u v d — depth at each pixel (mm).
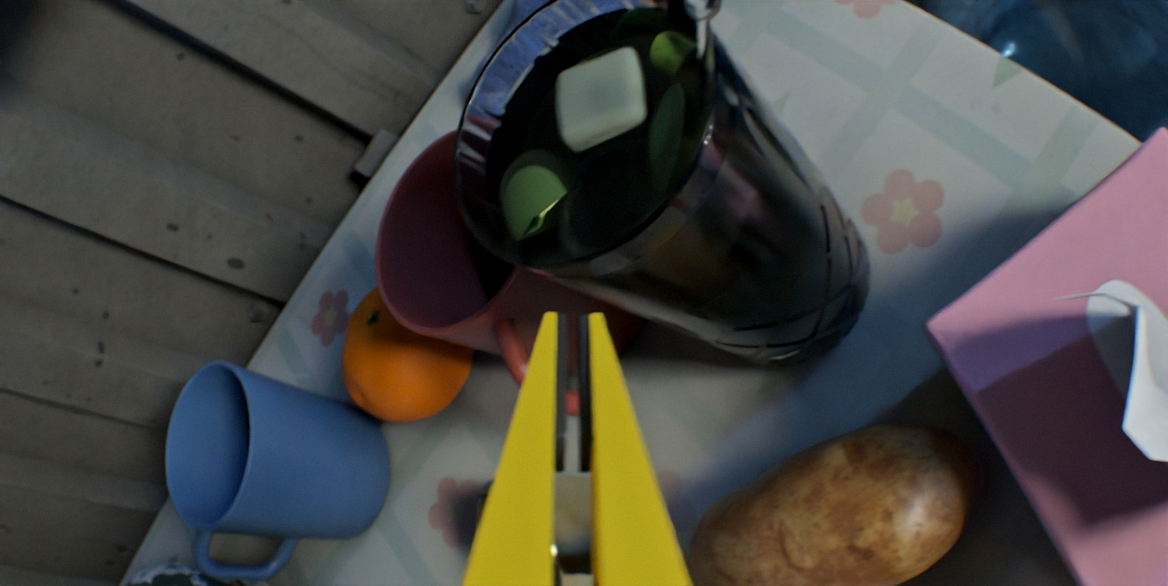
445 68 535
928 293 293
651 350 352
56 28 364
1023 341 215
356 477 390
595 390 138
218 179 477
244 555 462
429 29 510
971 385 220
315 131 503
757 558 246
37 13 353
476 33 533
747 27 373
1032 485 202
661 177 202
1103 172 266
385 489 407
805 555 237
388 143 510
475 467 385
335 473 379
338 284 478
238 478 408
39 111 372
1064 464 198
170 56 416
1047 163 280
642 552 106
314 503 371
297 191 520
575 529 316
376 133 505
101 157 400
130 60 402
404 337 369
